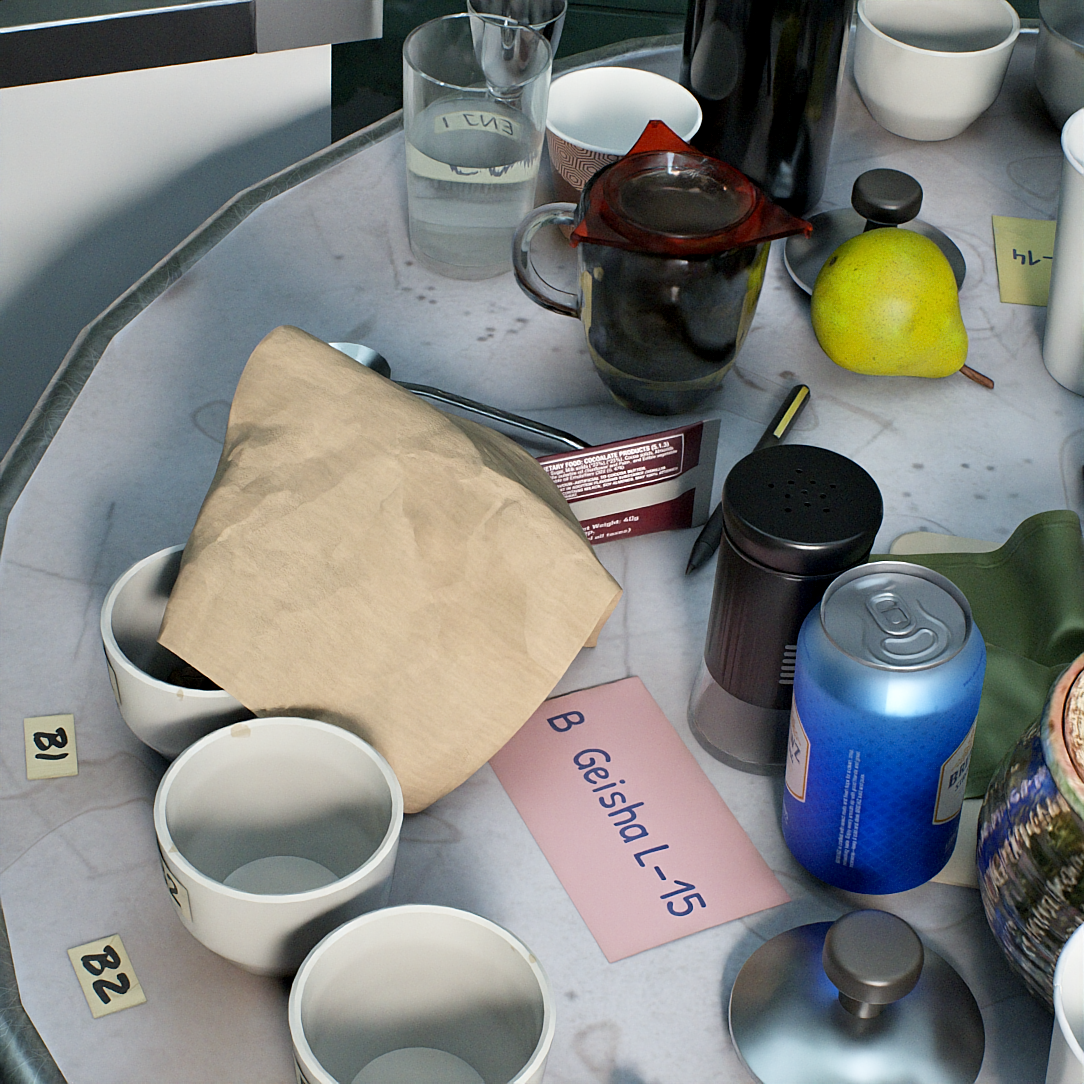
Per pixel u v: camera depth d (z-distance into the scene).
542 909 0.878
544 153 1.251
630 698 0.959
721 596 0.896
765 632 0.887
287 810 0.878
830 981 0.832
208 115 1.366
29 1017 0.830
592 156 1.139
